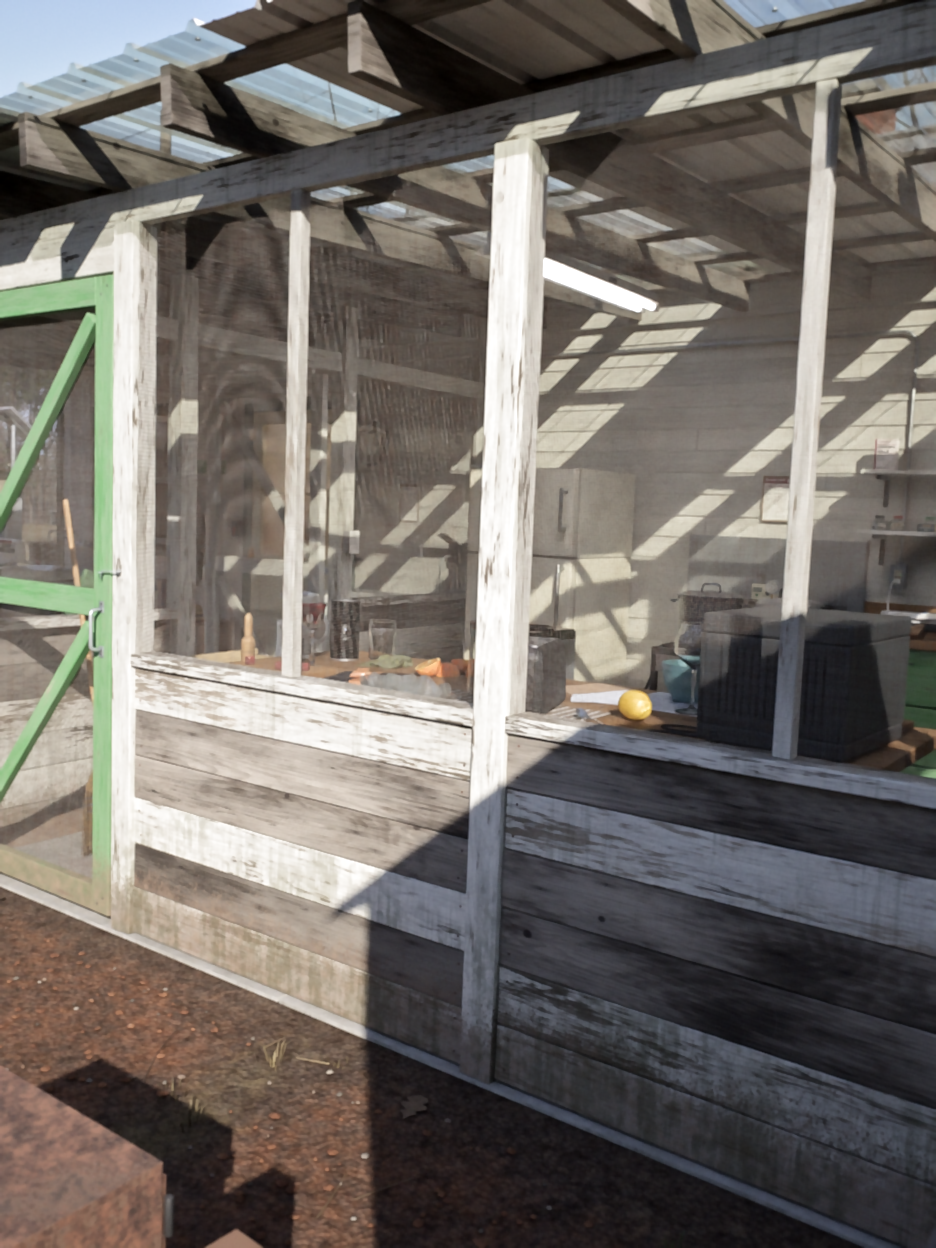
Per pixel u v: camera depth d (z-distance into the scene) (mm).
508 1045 2565
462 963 2633
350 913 2848
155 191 3155
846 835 2061
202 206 3039
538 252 2442
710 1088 2261
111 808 3432
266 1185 2185
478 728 2544
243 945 3105
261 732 3009
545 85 2736
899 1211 2043
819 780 2070
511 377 2432
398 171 2645
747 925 2192
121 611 3326
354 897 2835
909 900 1999
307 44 2478
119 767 3378
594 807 2389
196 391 4711
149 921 3358
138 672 3320
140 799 3354
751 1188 2221
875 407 5233
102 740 3421
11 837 4202
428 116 2975
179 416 4666
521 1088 2550
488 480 2485
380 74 2300
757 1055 2194
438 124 2541
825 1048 2111
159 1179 1321
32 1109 1426
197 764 3180
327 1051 2739
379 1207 2129
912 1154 2023
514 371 2426
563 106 2341
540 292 2463
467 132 2493
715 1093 2255
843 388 5316
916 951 1997
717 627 2410
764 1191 2213
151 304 3198
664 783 2282
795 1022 2144
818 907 2102
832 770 2061
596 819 2386
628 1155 2338
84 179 3116
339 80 2764
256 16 2380
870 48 1961
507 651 2484
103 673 3397
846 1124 2094
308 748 2904
